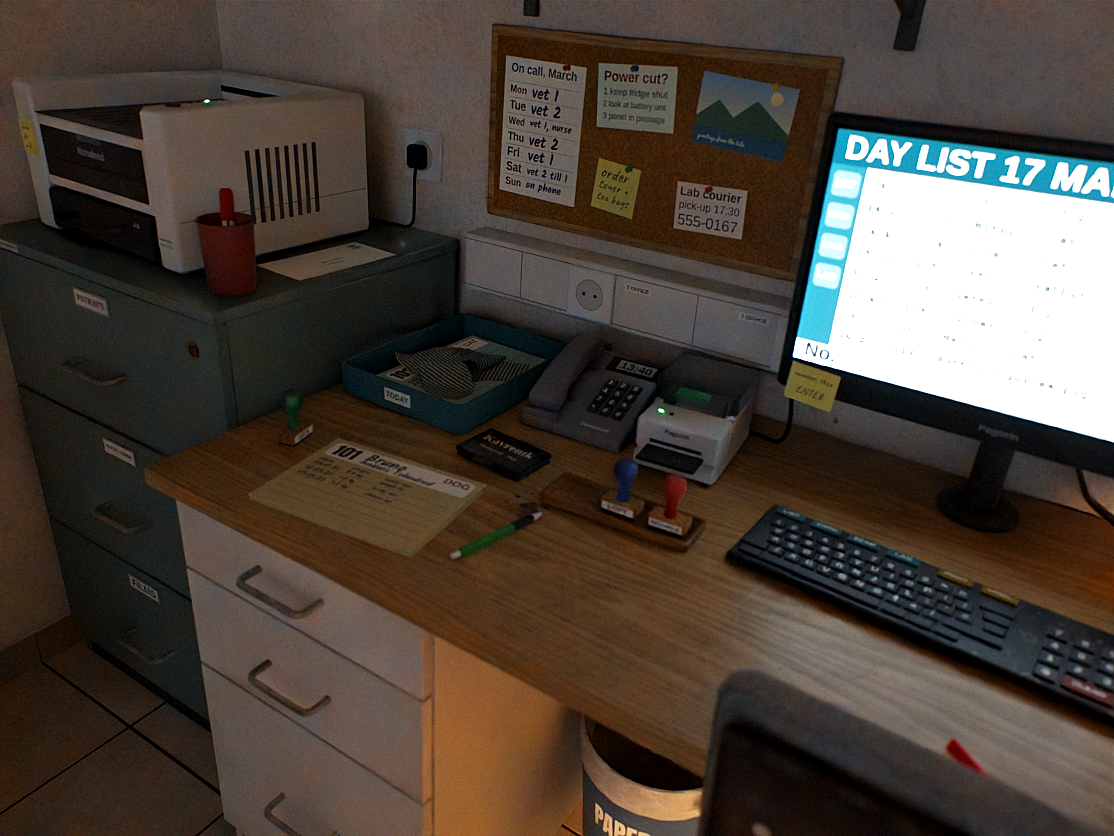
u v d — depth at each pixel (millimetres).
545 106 1384
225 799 1407
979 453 1104
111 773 1590
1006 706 829
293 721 1201
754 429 1317
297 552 993
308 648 1110
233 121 1272
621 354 1488
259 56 1713
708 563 1003
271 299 1251
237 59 1749
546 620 898
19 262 1417
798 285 1070
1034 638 895
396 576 948
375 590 936
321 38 1611
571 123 1369
